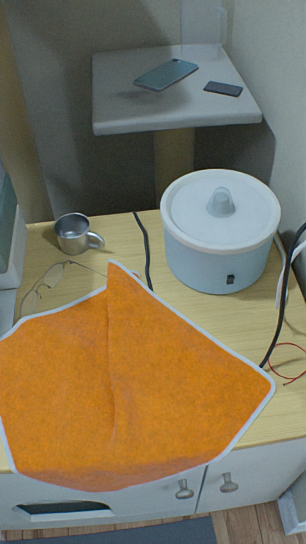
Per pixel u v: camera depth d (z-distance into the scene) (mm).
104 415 606
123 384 624
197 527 976
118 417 582
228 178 761
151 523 990
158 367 654
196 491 779
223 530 973
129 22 971
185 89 836
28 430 592
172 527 978
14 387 636
